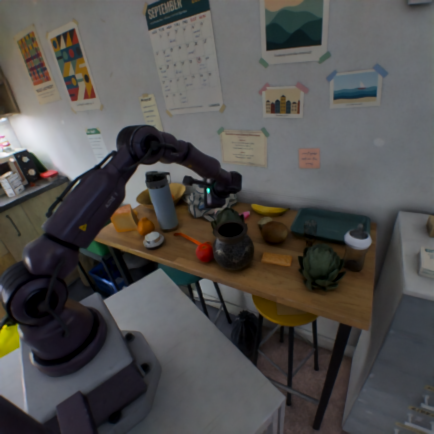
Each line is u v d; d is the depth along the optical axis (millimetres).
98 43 1082
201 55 886
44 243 348
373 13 597
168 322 654
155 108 1118
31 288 325
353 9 613
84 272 1875
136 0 889
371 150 776
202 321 645
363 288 644
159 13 875
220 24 799
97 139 1449
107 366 388
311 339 1404
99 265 1959
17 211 1640
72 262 373
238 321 1320
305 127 843
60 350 368
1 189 1671
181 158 506
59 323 351
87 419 323
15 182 1659
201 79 937
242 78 860
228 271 770
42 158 1941
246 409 457
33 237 1759
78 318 387
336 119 781
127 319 678
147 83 1069
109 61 1106
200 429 437
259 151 976
